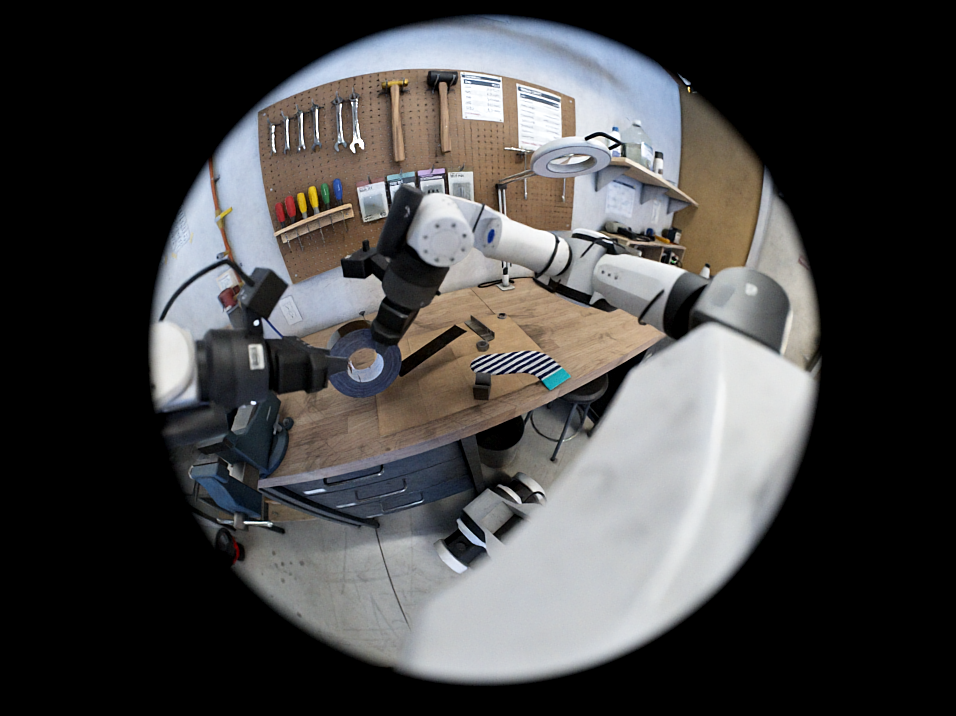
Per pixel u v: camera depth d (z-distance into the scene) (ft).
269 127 0.581
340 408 1.435
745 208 1.682
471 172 1.909
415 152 1.576
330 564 1.943
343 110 0.918
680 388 0.221
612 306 1.031
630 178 2.681
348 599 1.481
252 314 0.450
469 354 1.857
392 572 2.117
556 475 3.542
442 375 1.677
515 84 1.244
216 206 0.700
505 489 1.814
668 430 0.182
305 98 0.582
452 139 1.607
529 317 2.308
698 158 2.098
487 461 3.501
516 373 1.665
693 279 0.511
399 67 0.788
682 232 3.692
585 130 1.916
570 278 1.077
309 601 1.127
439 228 0.653
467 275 2.866
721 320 0.330
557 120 1.697
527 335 2.035
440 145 1.610
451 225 0.656
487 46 0.776
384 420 1.355
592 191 2.672
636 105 1.574
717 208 2.413
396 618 1.409
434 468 1.955
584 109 1.653
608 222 3.029
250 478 0.691
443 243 0.706
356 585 1.760
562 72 1.160
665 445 0.168
